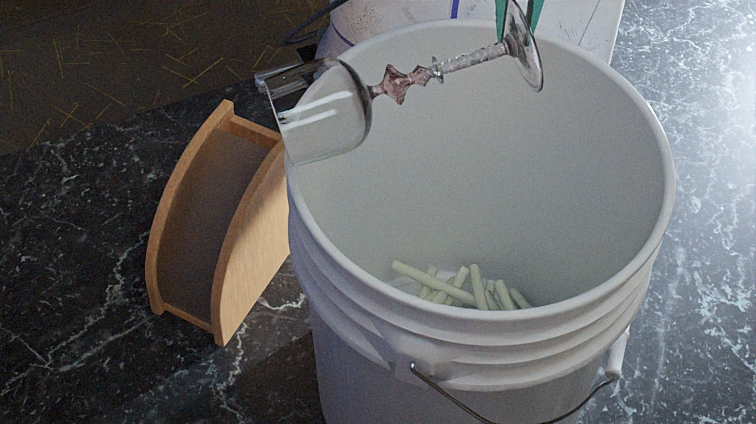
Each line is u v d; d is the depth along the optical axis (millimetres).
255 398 1044
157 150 1281
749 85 1387
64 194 1228
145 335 1093
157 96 2560
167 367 1067
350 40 1229
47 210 1210
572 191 988
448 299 1098
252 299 1115
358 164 988
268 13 2796
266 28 2752
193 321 1101
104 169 1257
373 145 988
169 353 1078
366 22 1192
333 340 852
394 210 1069
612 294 755
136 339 1090
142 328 1099
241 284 1071
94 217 1204
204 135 1068
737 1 1514
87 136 1296
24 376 1056
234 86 1365
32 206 1214
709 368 1079
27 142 2442
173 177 1050
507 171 1033
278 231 1119
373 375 828
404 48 929
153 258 1056
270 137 1093
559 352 755
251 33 2736
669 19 1482
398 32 916
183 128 1309
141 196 1228
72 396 1041
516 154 1014
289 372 1065
